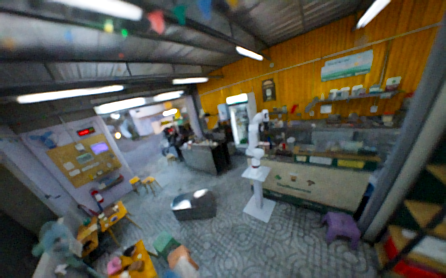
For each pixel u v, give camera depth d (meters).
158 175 4.083
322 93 2.365
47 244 0.925
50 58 1.174
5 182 1.812
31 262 1.742
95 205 2.849
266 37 2.218
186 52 2.156
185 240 1.767
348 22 1.805
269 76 3.044
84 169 2.620
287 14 1.566
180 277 0.799
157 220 2.258
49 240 0.960
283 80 2.884
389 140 1.737
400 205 0.842
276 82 2.989
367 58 1.851
